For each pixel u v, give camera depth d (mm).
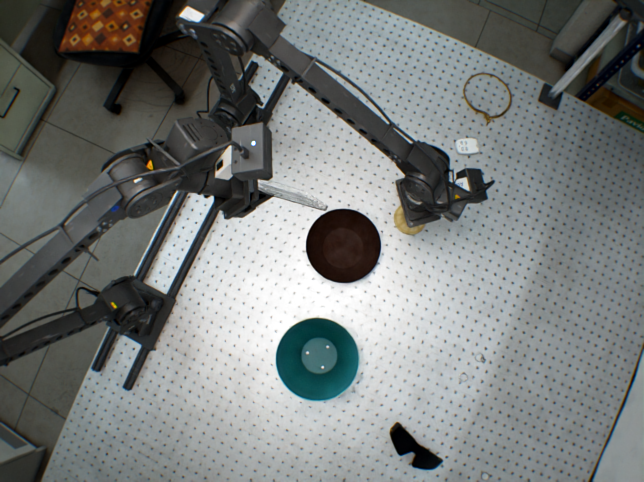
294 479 1080
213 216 1166
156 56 2217
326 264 1151
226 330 1141
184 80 2189
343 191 1187
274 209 1185
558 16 2196
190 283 1162
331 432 1096
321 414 1103
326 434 1095
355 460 1083
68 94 2204
